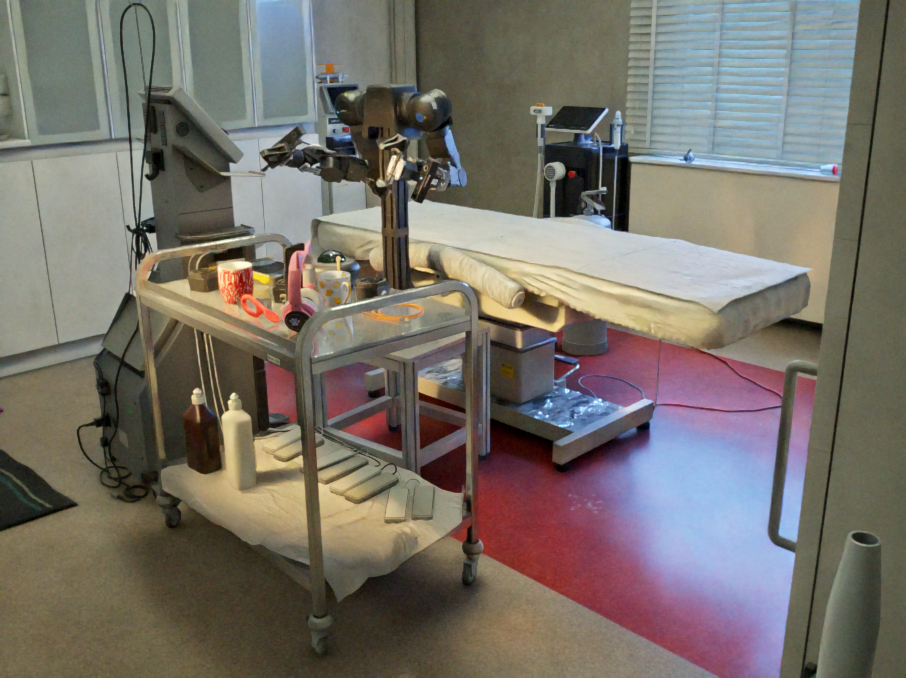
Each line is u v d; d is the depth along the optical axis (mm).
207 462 2519
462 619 2231
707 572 2418
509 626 2202
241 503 2347
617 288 2617
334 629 2197
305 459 1926
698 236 4642
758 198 4362
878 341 634
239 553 2532
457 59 5814
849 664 586
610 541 2577
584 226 3388
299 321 2013
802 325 4539
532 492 2866
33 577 2419
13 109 3748
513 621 2221
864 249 627
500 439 3255
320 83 4970
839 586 583
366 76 5959
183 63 4146
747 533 2609
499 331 3308
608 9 4943
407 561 2487
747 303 2517
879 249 620
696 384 3763
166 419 2780
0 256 3746
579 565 2459
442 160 2704
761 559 2476
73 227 3940
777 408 3505
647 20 4704
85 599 2321
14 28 3595
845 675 589
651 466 3034
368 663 2073
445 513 2295
